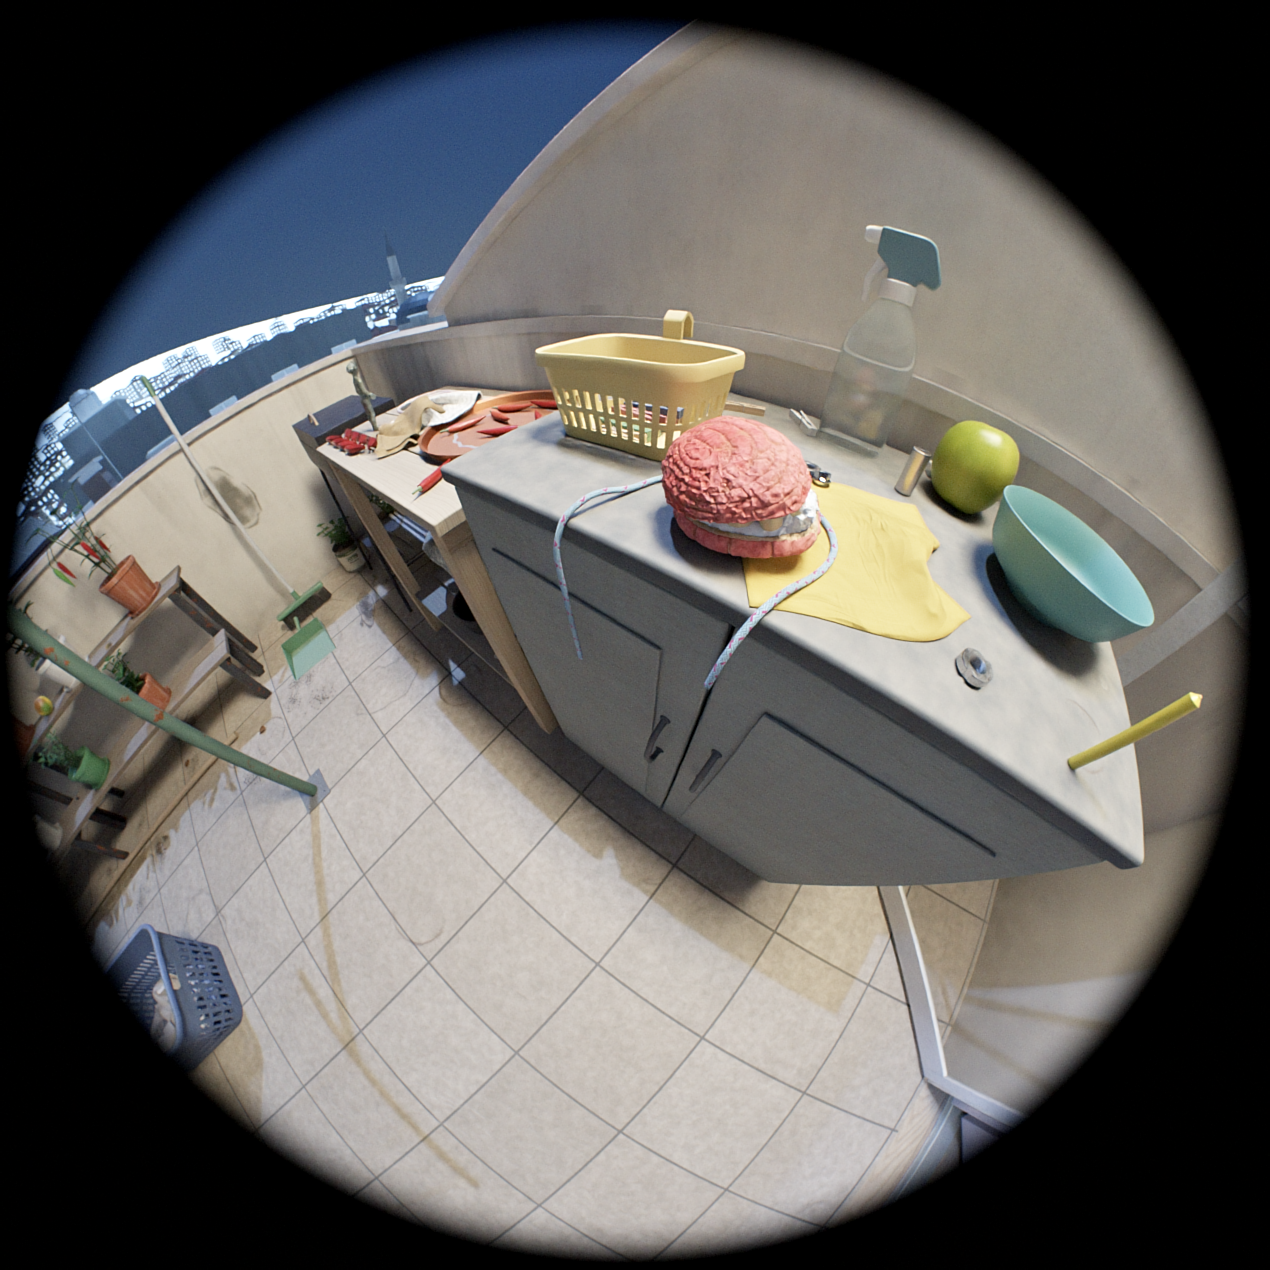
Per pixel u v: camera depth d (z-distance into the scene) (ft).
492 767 3.294
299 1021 1.586
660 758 1.797
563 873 2.717
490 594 1.920
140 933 1.116
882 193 0.590
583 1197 0.954
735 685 0.909
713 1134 1.314
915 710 0.542
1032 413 0.779
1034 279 0.478
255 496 3.577
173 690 2.640
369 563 5.039
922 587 0.644
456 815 2.995
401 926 2.331
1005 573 0.693
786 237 0.914
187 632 3.344
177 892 1.978
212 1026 1.071
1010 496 0.711
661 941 2.365
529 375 2.333
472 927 2.396
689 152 0.781
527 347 2.137
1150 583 0.674
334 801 2.977
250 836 2.601
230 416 2.752
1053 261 0.391
